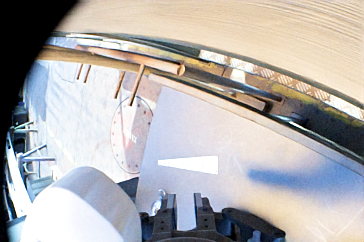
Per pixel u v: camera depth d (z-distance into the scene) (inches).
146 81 53.20
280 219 13.32
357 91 7.16
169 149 14.84
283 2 2.42
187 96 13.59
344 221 12.16
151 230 6.66
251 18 3.67
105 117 61.60
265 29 4.20
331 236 12.56
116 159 62.82
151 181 16.00
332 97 33.33
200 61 46.90
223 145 13.48
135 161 59.46
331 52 4.05
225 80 24.04
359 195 11.62
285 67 9.38
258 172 13.14
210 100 11.43
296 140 10.51
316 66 6.25
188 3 3.47
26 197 56.98
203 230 5.57
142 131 56.43
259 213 13.66
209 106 13.25
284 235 6.14
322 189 12.19
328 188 12.08
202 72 20.00
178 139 14.44
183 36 9.16
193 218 15.35
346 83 6.73
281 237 6.03
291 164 12.45
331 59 4.62
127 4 3.86
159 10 4.40
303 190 12.54
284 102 43.62
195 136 13.97
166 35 10.15
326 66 5.62
